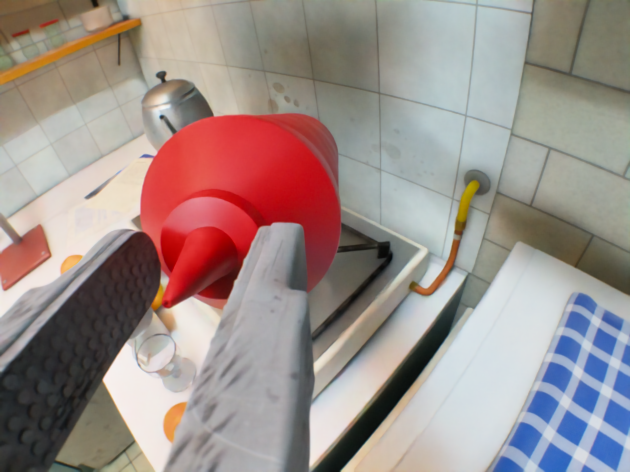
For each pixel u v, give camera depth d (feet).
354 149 2.109
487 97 1.311
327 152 0.540
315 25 1.699
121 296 0.273
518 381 0.887
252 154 0.350
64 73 3.169
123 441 3.919
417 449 0.807
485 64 1.226
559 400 0.787
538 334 0.978
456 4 1.145
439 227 1.986
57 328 0.195
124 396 1.693
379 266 1.747
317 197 0.377
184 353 1.865
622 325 0.908
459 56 1.284
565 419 0.761
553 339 0.937
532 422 0.753
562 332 0.933
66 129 3.476
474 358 0.964
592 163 1.153
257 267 0.231
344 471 1.506
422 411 0.877
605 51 0.891
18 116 2.993
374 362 1.706
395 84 1.603
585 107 1.055
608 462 0.663
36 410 0.165
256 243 0.265
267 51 2.094
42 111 3.172
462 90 1.374
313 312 1.636
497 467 0.697
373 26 1.473
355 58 1.668
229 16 2.118
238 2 1.969
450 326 2.475
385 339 1.791
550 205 1.408
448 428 0.833
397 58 1.501
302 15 1.711
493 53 1.173
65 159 3.619
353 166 2.215
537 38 1.035
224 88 2.744
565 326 0.944
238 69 2.439
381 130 1.858
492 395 0.874
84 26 2.830
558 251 1.503
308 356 0.203
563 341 0.906
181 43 2.779
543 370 0.868
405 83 1.560
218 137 0.354
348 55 1.686
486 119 1.377
